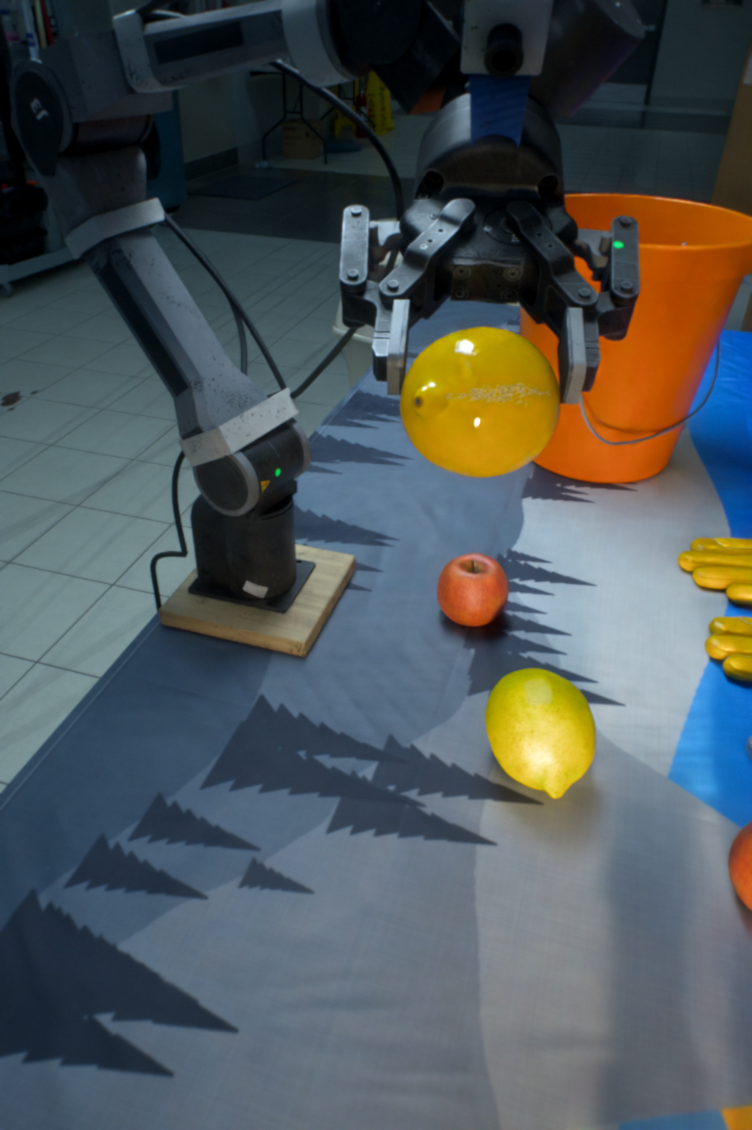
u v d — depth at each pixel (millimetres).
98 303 3864
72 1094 405
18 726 1614
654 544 837
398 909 492
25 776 569
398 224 383
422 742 604
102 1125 394
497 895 501
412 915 489
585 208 962
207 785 566
